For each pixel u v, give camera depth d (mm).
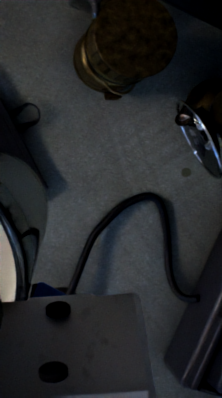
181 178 585
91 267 581
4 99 554
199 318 553
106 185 575
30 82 556
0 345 157
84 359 149
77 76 561
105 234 580
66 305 170
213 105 511
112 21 458
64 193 570
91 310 171
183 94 578
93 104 566
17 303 177
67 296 196
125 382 140
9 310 173
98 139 570
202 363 528
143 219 584
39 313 171
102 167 573
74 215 574
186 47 574
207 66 579
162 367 602
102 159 572
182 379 538
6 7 546
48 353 152
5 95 554
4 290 234
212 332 530
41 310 172
